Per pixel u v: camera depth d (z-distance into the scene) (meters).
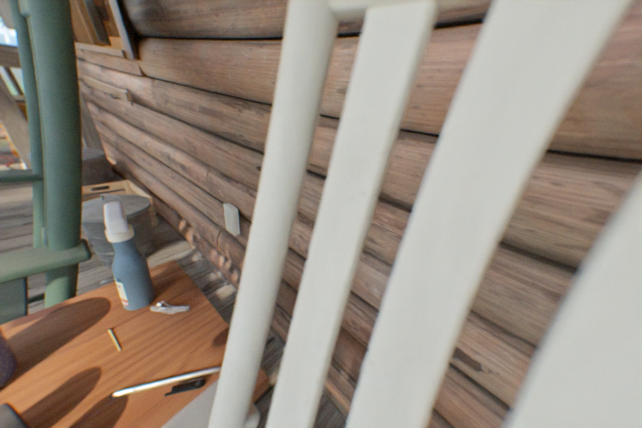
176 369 0.429
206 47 0.875
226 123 0.895
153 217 1.761
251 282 0.233
